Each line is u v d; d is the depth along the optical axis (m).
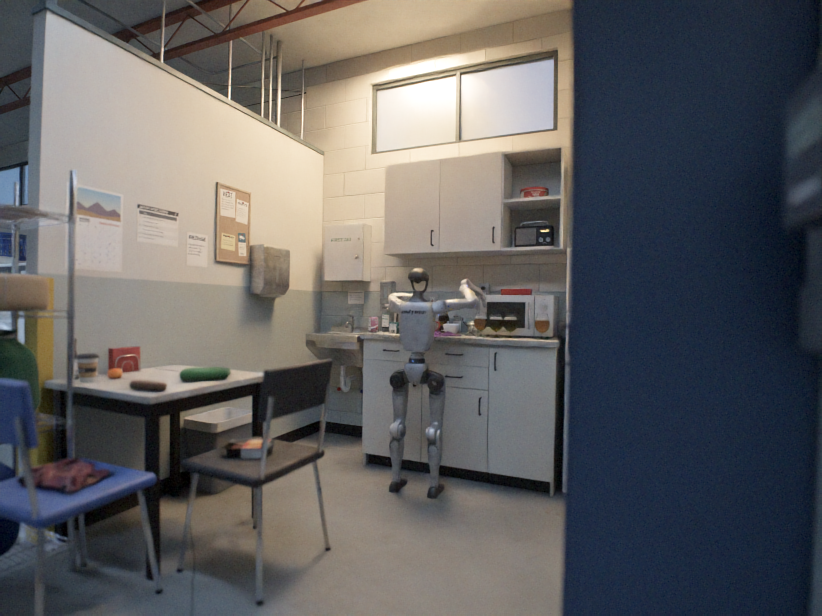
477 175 3.110
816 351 0.722
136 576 1.795
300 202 3.710
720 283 0.861
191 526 2.226
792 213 0.669
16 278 1.699
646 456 0.912
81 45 2.123
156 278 2.530
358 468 3.095
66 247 2.090
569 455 0.979
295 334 3.682
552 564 1.946
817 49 0.797
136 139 2.399
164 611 1.592
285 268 3.348
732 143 0.852
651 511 0.908
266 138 3.324
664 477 0.899
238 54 3.821
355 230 3.686
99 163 2.223
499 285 3.374
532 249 2.985
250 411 2.902
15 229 1.970
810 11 0.800
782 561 0.819
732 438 0.852
